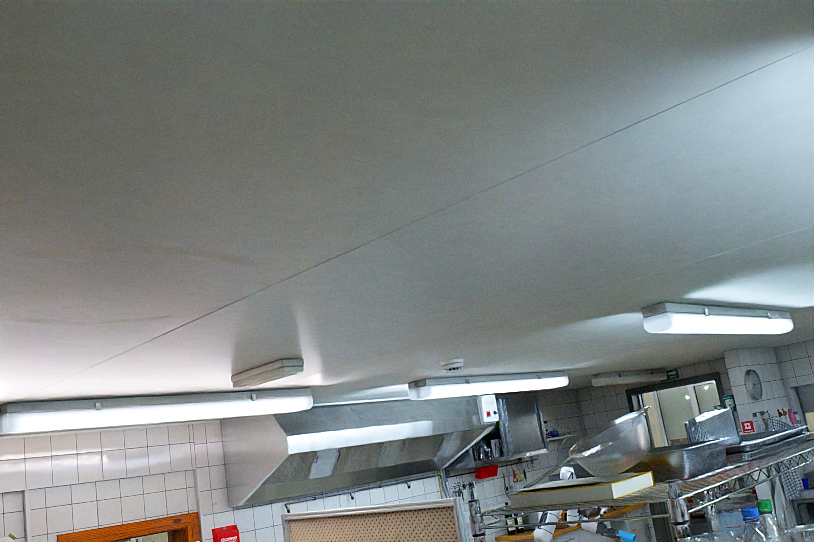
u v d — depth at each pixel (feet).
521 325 9.955
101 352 7.401
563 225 5.412
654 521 25.772
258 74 2.737
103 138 3.026
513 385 17.041
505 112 3.387
